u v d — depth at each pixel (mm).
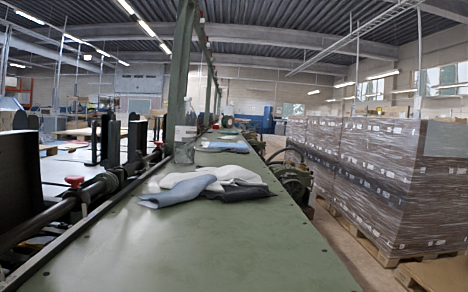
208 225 499
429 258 1573
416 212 1515
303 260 377
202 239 436
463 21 4506
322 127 3191
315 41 9034
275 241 443
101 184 556
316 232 485
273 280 321
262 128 16232
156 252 377
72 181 438
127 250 372
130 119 1073
